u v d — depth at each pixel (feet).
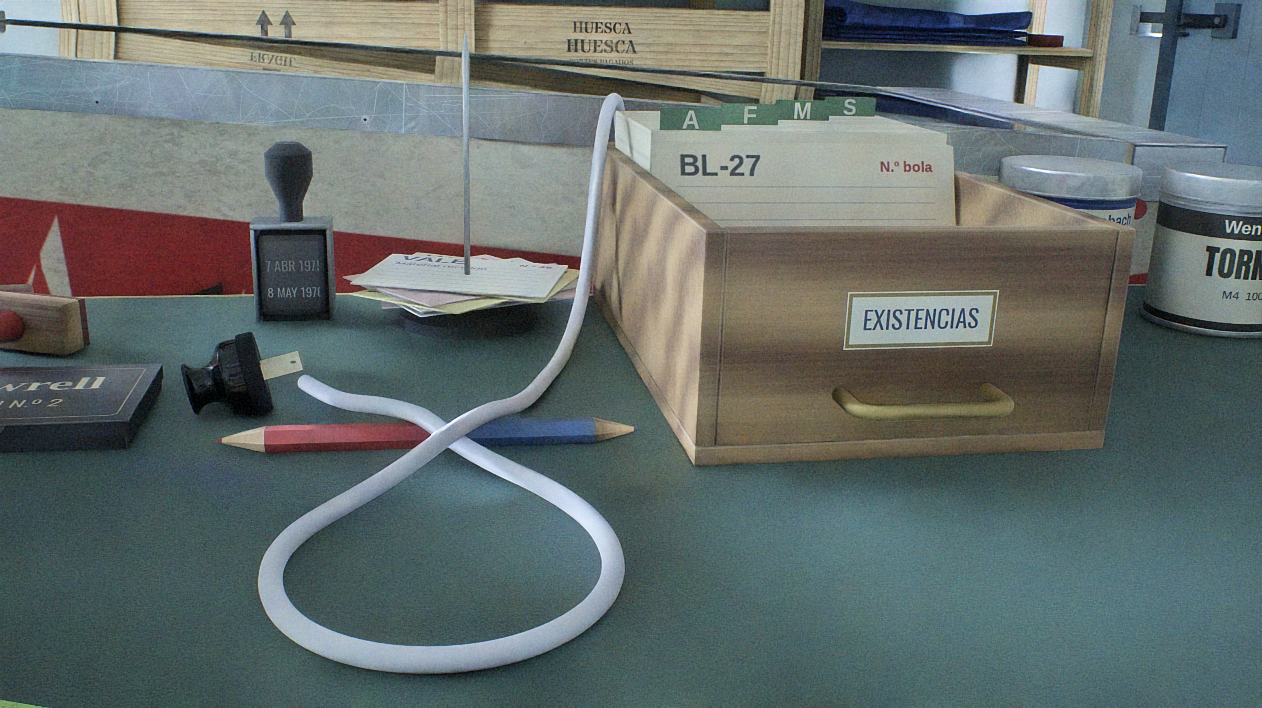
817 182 1.835
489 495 1.339
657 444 1.507
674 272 1.518
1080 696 0.975
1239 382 1.832
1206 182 2.039
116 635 1.023
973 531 1.282
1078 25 11.349
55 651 0.994
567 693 0.962
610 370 1.800
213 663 0.986
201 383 1.524
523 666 0.999
